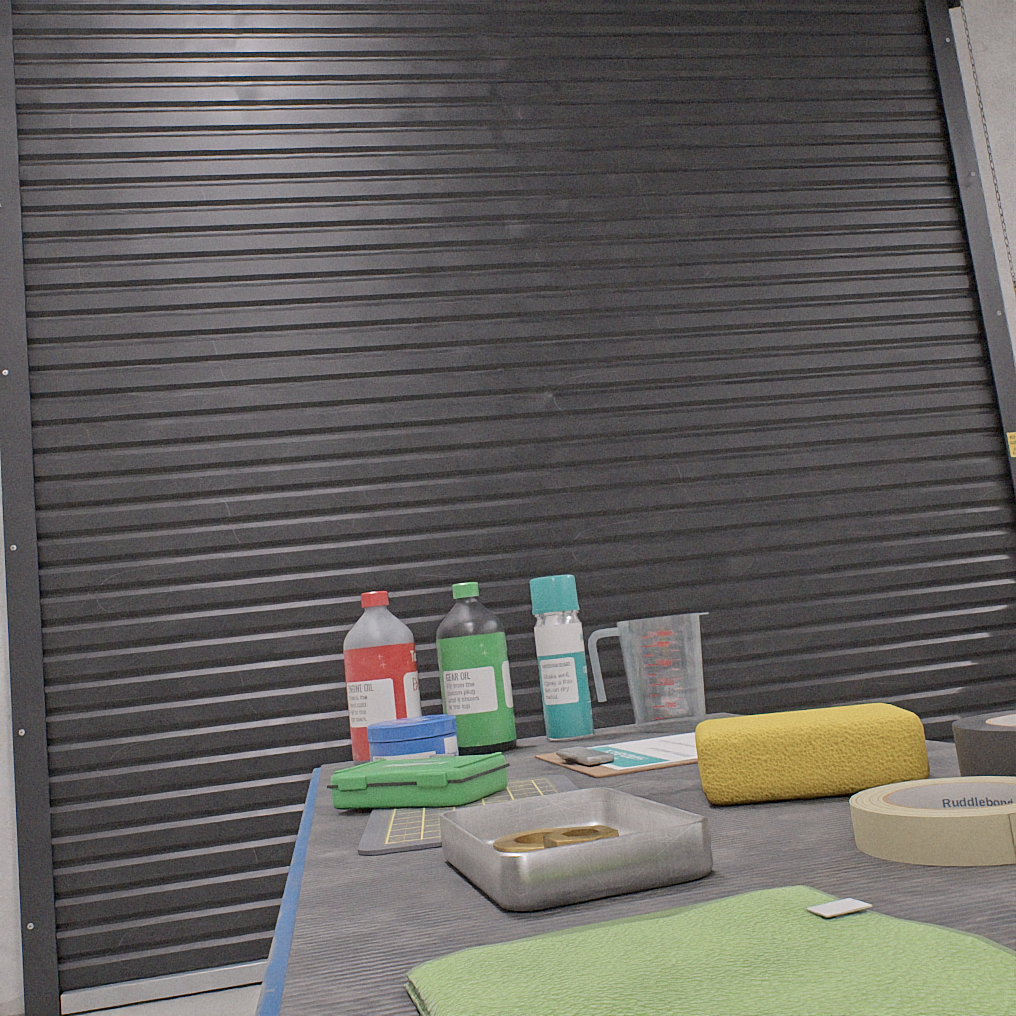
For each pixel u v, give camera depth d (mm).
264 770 3470
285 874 3429
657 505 3849
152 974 3319
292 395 3686
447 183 3912
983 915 422
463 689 1264
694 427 3927
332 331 3757
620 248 3988
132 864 3356
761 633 3850
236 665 3521
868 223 4188
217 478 3596
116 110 3757
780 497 3945
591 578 3762
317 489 3661
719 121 4163
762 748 721
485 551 3722
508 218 3941
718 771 724
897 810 535
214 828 3415
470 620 1281
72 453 3541
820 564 3920
